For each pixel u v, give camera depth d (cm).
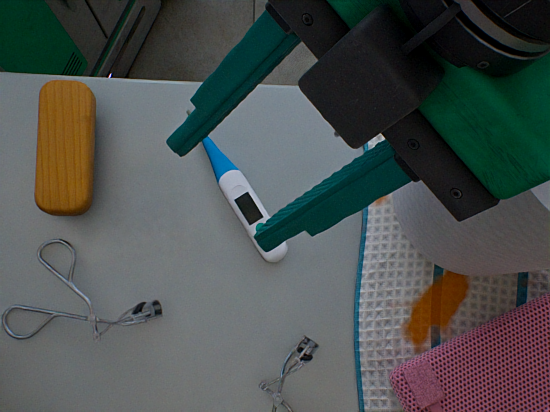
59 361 50.6
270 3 25.4
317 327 51.6
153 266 51.7
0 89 53.0
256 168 53.0
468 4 20.4
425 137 25.0
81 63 109.0
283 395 50.8
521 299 52.3
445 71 22.9
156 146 52.9
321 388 51.0
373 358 51.2
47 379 50.4
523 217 32.2
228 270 51.9
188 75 142.5
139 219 52.1
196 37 143.6
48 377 50.4
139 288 51.5
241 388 50.8
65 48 101.3
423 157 25.6
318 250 52.4
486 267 45.1
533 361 49.5
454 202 26.1
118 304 51.2
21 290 51.1
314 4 24.3
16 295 51.1
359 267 52.1
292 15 25.1
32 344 50.7
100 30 110.9
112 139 52.9
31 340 50.7
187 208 52.4
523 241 34.9
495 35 20.9
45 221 51.9
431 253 49.9
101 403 50.3
